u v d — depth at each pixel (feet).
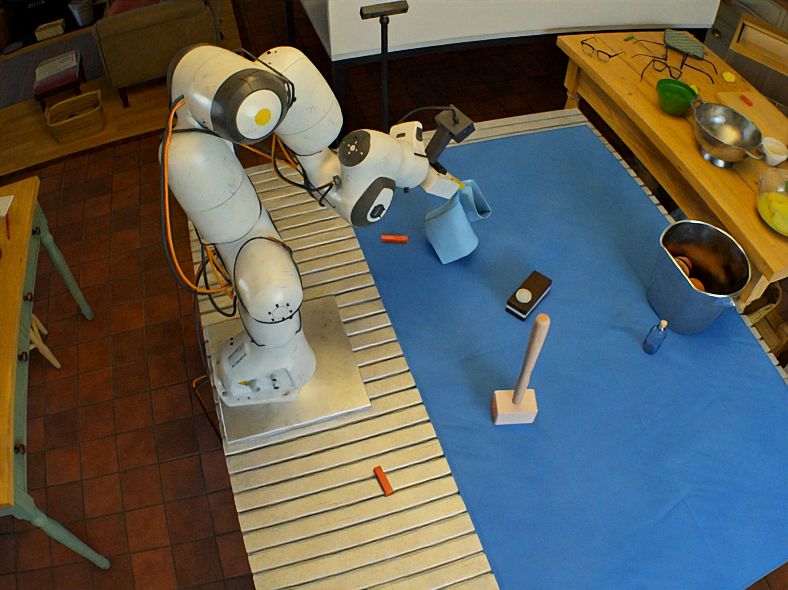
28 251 5.879
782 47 8.467
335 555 3.481
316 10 7.906
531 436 3.996
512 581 3.381
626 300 4.736
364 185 3.527
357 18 6.764
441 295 4.739
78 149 10.519
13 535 5.964
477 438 3.987
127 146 10.511
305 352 4.074
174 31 10.322
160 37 10.304
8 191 6.102
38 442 6.773
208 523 6.303
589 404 4.148
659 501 3.680
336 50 7.016
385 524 3.612
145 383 7.401
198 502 6.452
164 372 7.515
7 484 3.962
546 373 4.307
